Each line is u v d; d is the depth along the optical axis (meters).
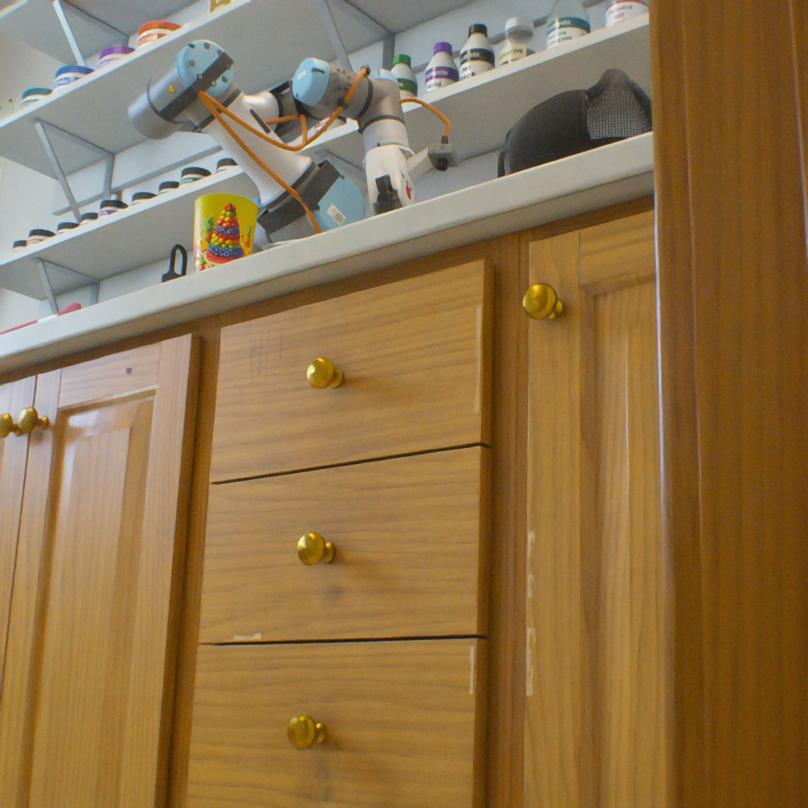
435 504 1.154
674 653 0.467
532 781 1.019
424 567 1.145
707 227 0.481
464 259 1.229
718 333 0.467
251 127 1.556
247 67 2.331
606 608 1.021
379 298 1.263
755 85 0.481
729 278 0.469
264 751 1.219
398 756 1.113
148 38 2.405
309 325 1.320
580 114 1.195
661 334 0.504
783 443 0.440
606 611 1.020
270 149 1.604
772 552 0.433
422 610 1.135
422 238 1.221
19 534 1.580
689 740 0.450
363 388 1.248
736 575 0.440
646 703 0.972
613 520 1.034
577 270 1.112
